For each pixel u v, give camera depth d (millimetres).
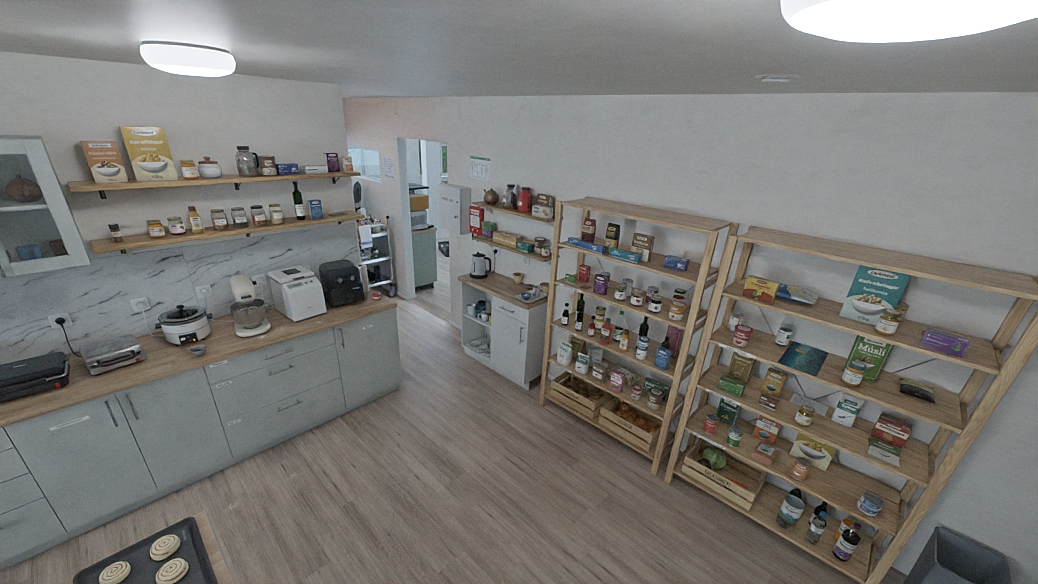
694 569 2319
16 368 2072
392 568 2247
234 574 2178
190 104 2481
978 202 1775
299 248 3202
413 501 2648
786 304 2140
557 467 2969
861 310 1963
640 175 2809
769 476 2749
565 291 3566
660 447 2831
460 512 2590
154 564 1332
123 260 2478
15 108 2015
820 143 2094
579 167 3129
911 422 2142
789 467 2371
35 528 2134
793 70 1395
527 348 3586
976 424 1685
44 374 2070
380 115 4829
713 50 1132
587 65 1522
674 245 2776
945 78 1392
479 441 3175
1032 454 1865
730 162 2404
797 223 2256
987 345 1804
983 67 1166
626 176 2882
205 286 2821
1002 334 1799
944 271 1711
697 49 1129
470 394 3717
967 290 1870
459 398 3656
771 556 2411
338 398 3232
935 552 2002
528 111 3320
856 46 994
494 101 3543
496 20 922
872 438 2109
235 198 2800
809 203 2194
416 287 6021
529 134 3376
